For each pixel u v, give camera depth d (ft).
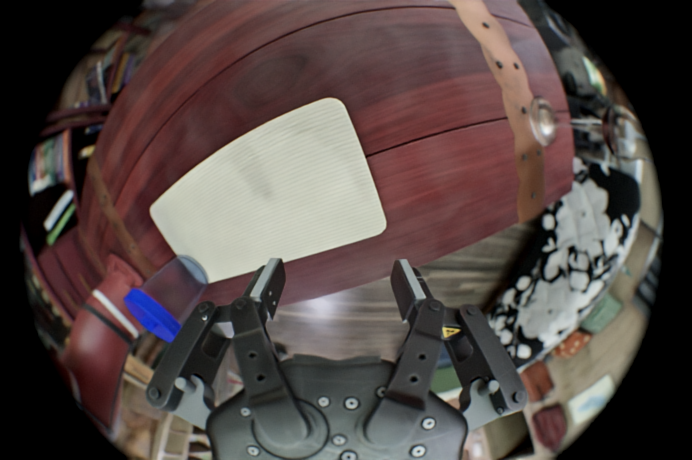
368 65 0.306
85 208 0.423
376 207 0.482
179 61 0.228
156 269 0.640
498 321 2.574
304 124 0.374
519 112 0.314
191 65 0.250
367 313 3.351
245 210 0.481
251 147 0.396
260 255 0.559
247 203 0.471
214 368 0.179
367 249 0.564
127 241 0.545
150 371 1.610
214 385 4.170
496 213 0.500
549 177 0.412
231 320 0.204
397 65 0.302
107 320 0.371
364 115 0.376
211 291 0.680
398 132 0.395
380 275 0.619
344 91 0.345
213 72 0.282
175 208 0.467
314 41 0.267
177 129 0.352
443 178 0.451
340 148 0.406
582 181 1.077
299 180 0.444
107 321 0.368
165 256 0.588
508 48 0.190
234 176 0.431
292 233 0.519
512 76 0.251
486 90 0.305
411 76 0.316
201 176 0.423
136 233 0.528
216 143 0.392
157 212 0.470
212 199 0.460
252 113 0.362
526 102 0.288
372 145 0.413
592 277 0.873
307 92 0.344
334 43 0.272
